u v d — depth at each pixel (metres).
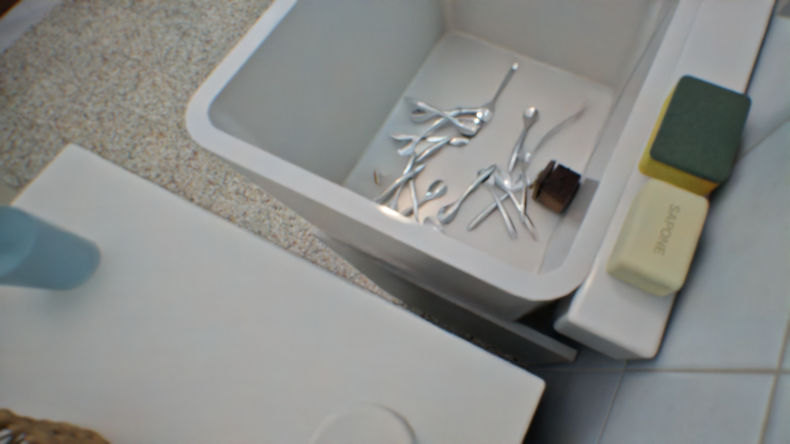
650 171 0.330
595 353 0.490
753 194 0.273
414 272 0.509
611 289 0.308
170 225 0.362
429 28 0.674
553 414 0.562
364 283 1.213
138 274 0.347
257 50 0.393
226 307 0.337
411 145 0.651
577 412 0.449
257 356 0.323
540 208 0.614
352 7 0.488
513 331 0.575
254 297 0.339
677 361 0.270
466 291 0.436
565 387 0.566
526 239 0.598
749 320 0.211
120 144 1.385
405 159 0.645
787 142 0.260
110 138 1.393
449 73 0.700
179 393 0.315
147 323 0.333
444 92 0.687
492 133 0.659
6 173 1.352
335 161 0.587
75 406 0.312
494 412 0.308
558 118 0.667
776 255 0.214
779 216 0.229
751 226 0.255
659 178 0.333
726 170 0.305
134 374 0.320
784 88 0.303
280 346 0.326
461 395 0.312
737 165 0.324
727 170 0.305
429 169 0.638
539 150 0.648
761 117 0.320
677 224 0.286
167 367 0.321
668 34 0.390
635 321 0.300
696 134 0.315
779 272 0.205
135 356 0.324
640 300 0.305
